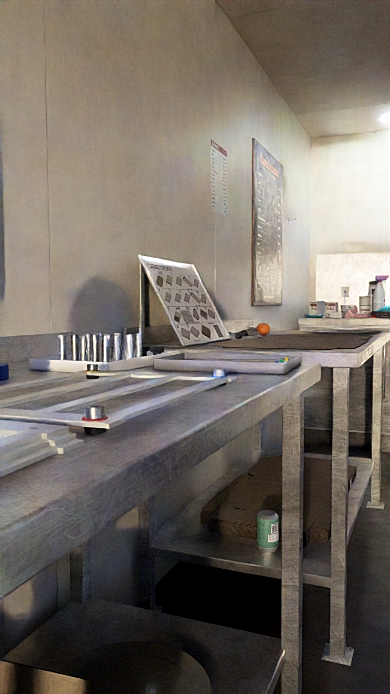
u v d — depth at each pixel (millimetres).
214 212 2486
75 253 1510
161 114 1976
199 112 2301
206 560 1717
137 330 1808
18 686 788
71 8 1471
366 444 3894
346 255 4416
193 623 1352
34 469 424
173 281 1939
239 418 702
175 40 2071
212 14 2414
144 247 1878
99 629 1329
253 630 1725
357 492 2302
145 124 1866
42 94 1368
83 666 1169
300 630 1247
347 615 1806
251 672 1169
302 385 1061
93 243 1590
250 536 1849
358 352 1508
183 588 1986
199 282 2171
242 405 713
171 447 514
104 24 1620
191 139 2229
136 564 1871
